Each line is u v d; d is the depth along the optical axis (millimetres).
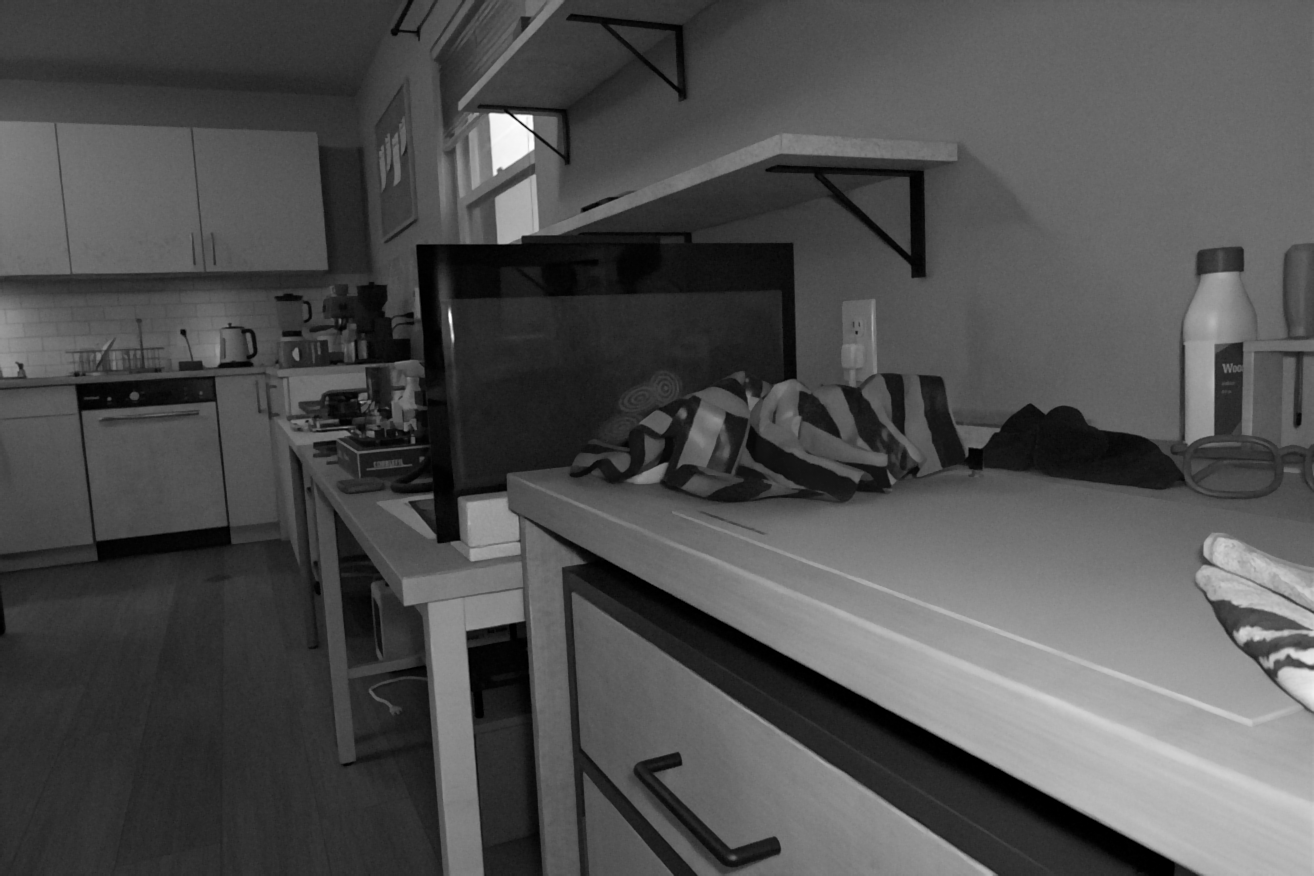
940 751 457
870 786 454
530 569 867
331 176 5358
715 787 615
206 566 4320
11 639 3301
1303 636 275
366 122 5048
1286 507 555
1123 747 270
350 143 5387
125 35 4148
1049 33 958
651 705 703
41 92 4742
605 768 811
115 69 4625
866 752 460
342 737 2159
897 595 413
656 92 1801
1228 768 244
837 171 1093
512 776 1799
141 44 4279
